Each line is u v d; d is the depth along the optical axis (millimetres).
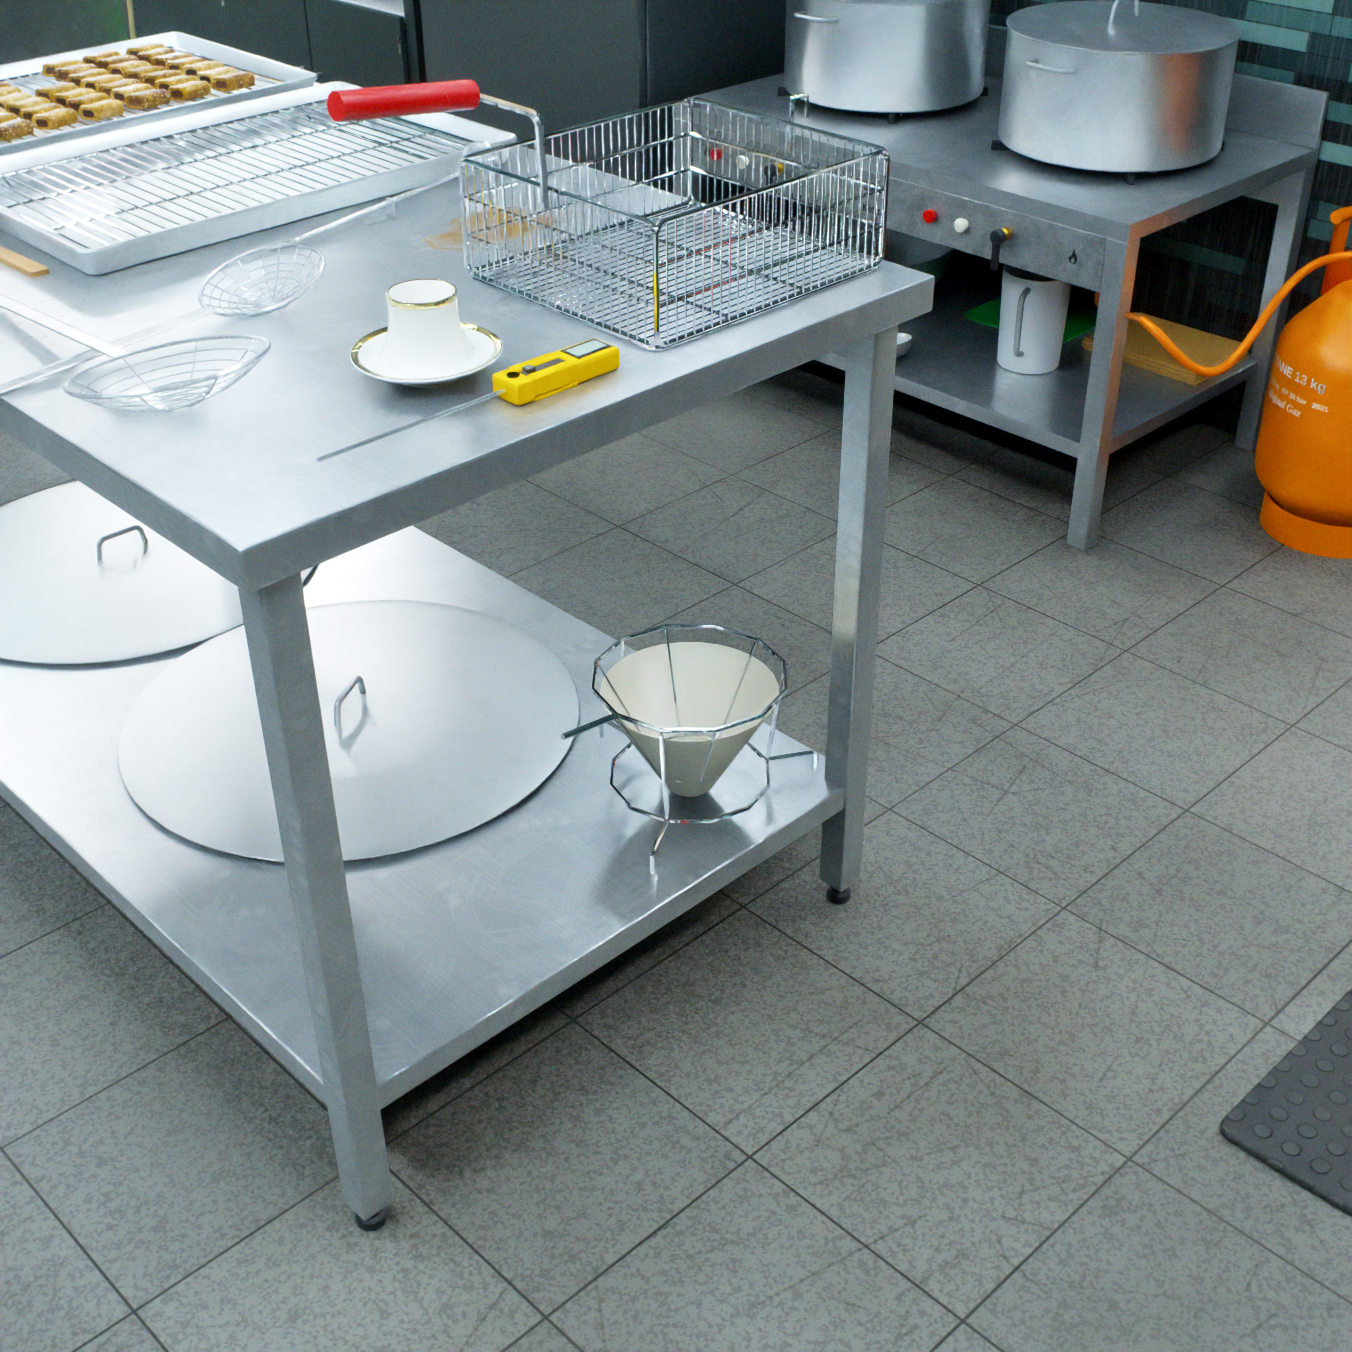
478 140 2172
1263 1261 1777
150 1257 1791
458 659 2368
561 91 3565
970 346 3362
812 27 3202
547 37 3530
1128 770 2503
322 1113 1958
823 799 2121
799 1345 1699
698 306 1711
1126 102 2835
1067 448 3015
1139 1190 1857
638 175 3495
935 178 2967
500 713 2259
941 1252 1792
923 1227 1819
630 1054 2034
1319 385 2864
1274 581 2961
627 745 2165
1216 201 2891
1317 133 3059
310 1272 1775
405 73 3925
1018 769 2507
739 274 1789
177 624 2459
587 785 2149
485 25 3658
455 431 1481
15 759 2203
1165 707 2639
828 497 3236
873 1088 1986
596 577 2987
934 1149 1908
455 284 1783
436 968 1871
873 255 1817
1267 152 3057
